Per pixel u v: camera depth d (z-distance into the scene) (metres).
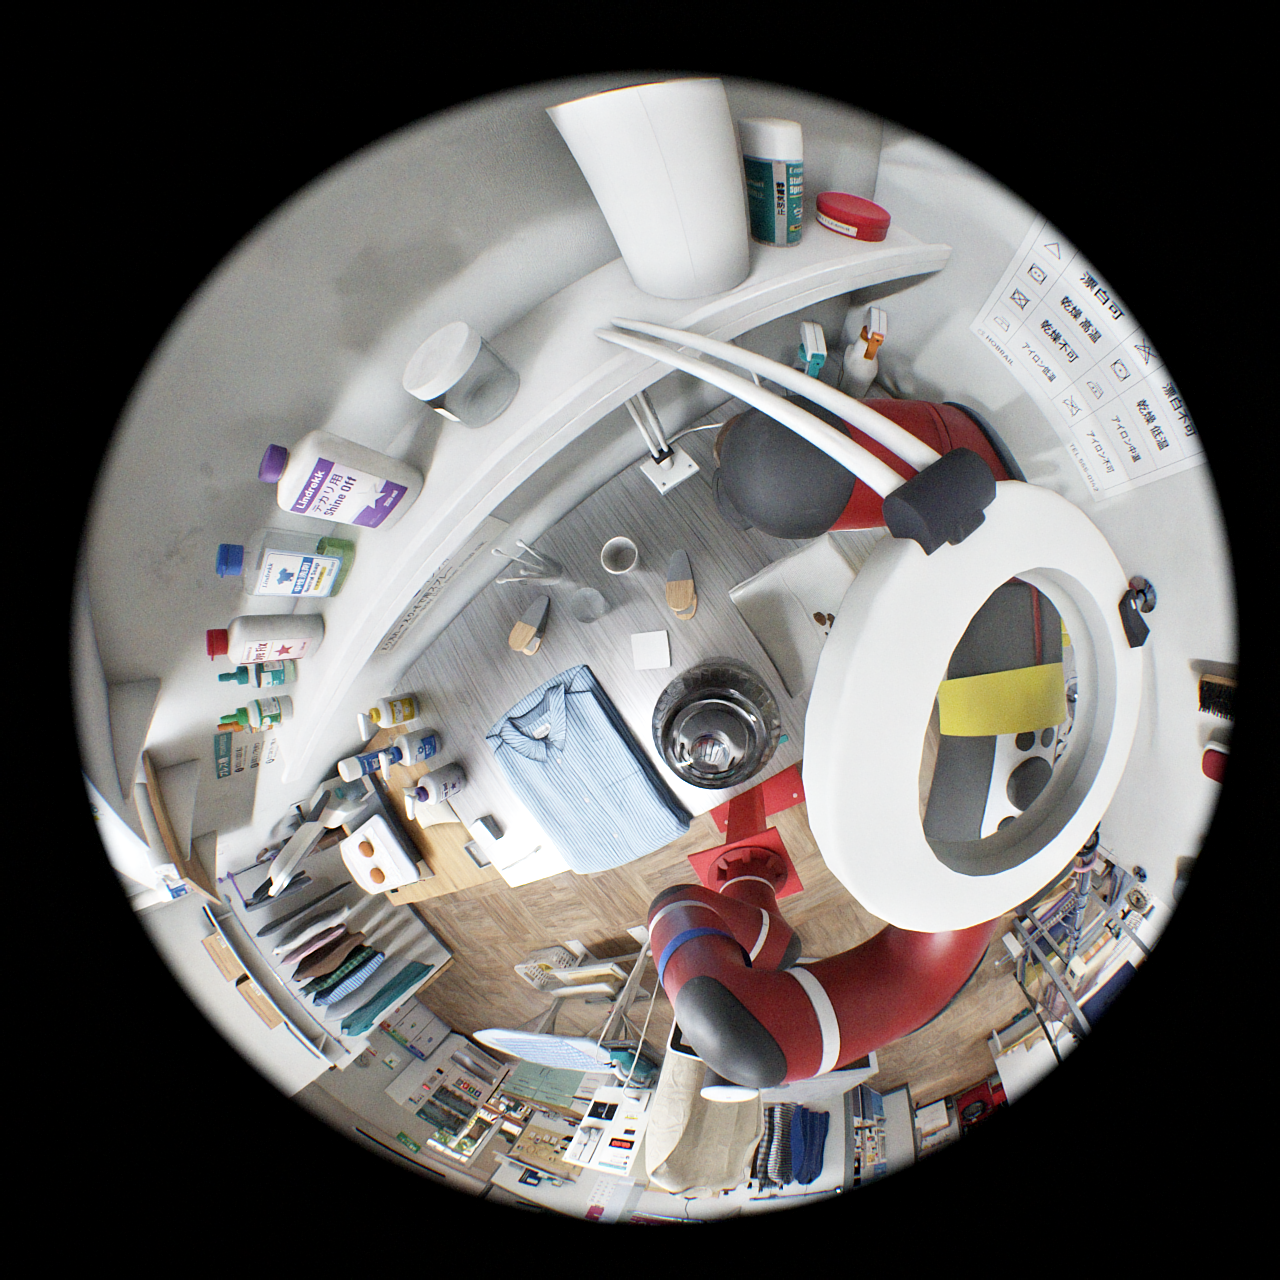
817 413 0.149
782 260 0.170
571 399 0.200
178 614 0.146
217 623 0.216
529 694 0.664
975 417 0.120
